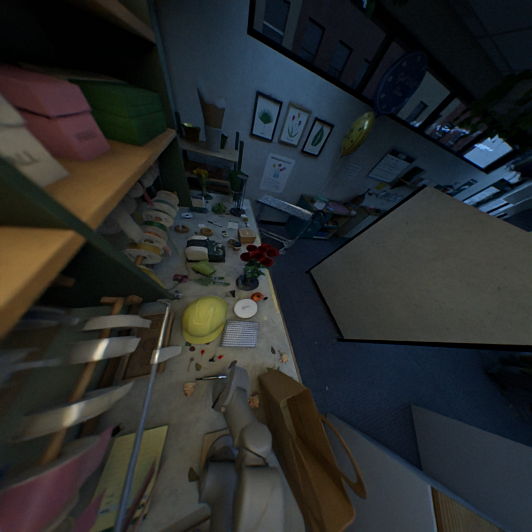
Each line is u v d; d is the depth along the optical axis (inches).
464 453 41.87
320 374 55.96
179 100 50.35
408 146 77.91
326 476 15.10
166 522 14.72
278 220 116.51
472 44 49.20
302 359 57.73
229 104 53.12
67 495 7.44
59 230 5.57
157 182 25.22
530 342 25.39
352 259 59.32
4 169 3.87
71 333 14.80
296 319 68.60
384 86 52.26
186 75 45.83
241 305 30.82
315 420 16.12
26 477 6.79
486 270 29.49
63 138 7.91
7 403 9.95
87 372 9.88
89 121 9.22
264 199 74.69
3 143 5.52
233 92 50.62
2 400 9.72
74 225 5.72
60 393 13.71
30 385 11.57
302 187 91.24
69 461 7.72
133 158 10.97
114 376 20.14
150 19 12.58
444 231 34.94
